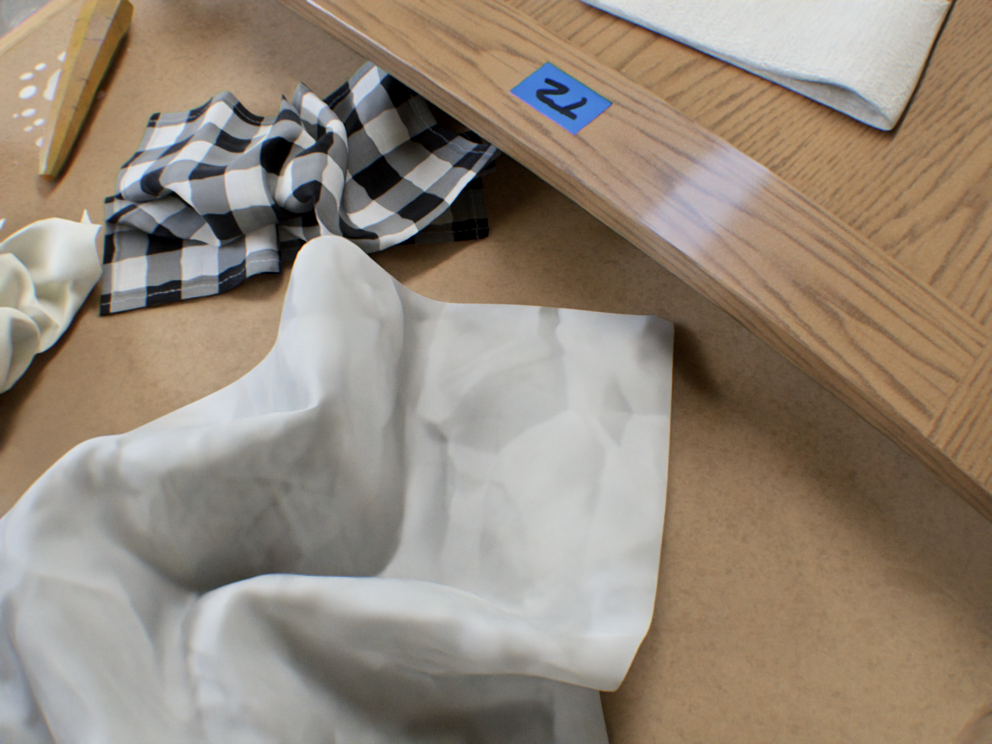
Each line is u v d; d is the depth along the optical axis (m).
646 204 0.413
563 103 0.440
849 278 0.394
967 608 0.387
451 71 0.451
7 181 0.509
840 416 0.430
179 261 0.475
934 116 0.442
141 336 0.459
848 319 0.386
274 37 0.548
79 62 0.513
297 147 0.469
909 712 0.368
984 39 0.469
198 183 0.453
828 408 0.432
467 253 0.474
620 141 0.429
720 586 0.397
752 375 0.440
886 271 0.396
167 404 0.442
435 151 0.490
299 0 0.486
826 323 0.385
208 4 0.566
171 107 0.527
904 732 0.365
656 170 0.421
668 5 0.468
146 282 0.470
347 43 0.482
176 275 0.471
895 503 0.410
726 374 0.441
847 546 0.403
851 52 0.436
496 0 0.474
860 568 0.398
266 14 0.558
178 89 0.533
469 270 0.470
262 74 0.535
